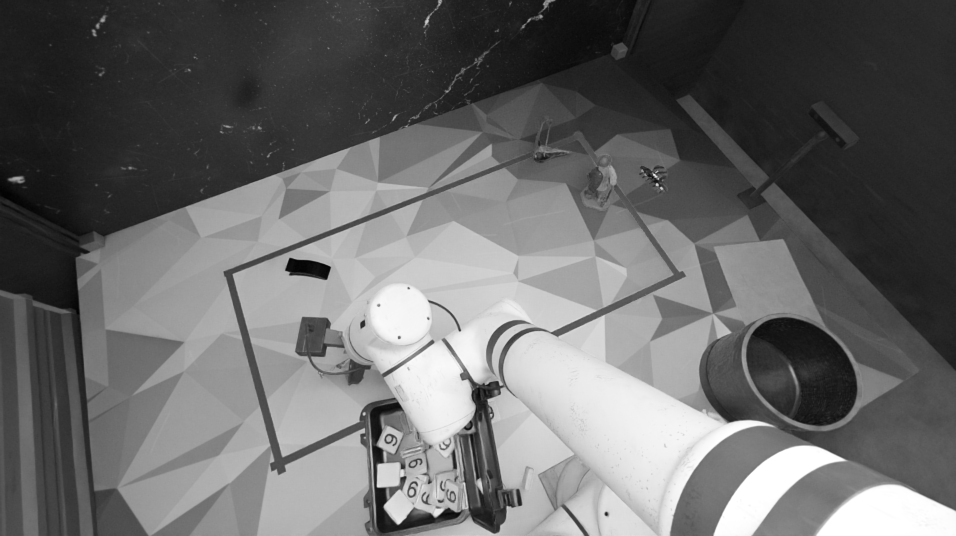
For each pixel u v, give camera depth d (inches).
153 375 40.39
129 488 36.37
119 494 36.17
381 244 46.35
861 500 7.90
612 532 25.03
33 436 43.15
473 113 54.36
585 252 45.97
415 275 44.80
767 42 73.28
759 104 79.48
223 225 47.34
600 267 45.22
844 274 75.28
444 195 49.06
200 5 32.38
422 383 24.77
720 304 43.47
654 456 11.75
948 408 65.73
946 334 67.14
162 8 31.46
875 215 69.24
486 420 29.26
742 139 86.06
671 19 68.51
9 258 48.37
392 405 37.83
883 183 66.21
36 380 46.16
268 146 46.39
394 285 24.91
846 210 73.14
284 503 35.91
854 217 72.42
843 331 42.29
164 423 38.58
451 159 51.25
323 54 40.19
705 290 44.12
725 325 42.53
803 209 80.37
